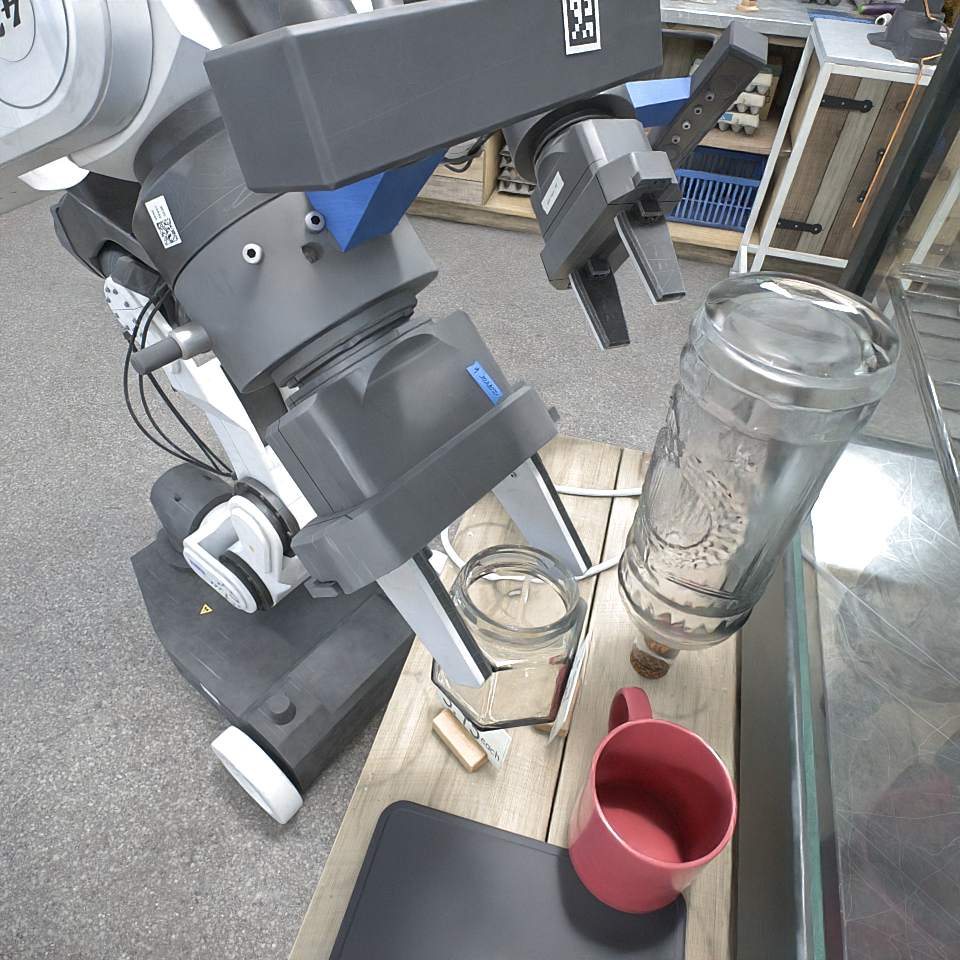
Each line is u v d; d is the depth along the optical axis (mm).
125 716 1391
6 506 1775
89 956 1102
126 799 1278
